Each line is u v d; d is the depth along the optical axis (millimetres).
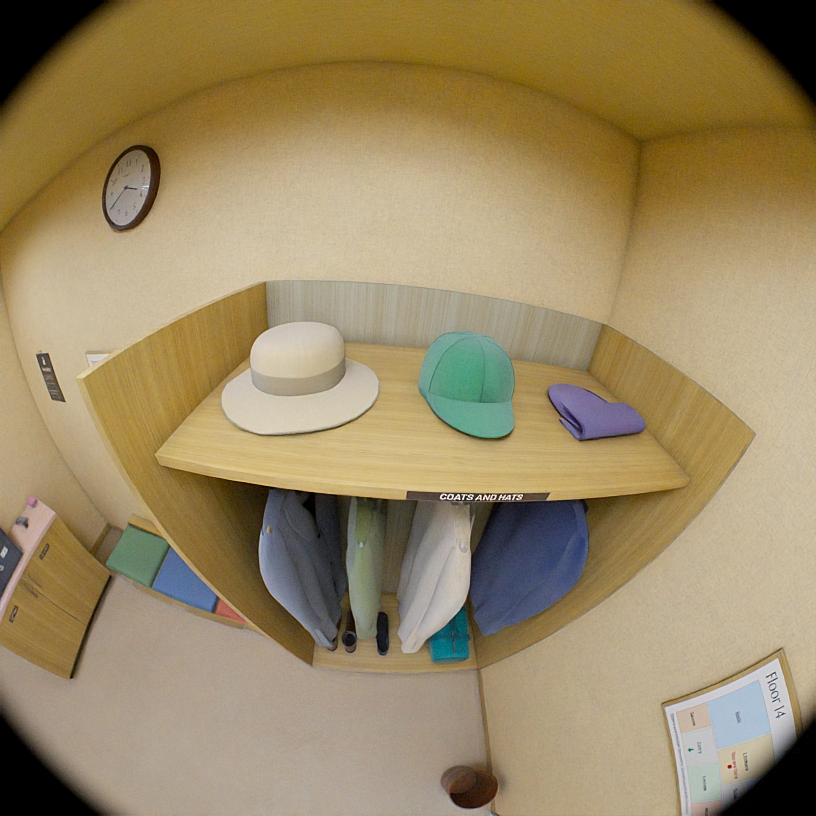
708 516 334
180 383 373
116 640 796
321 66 331
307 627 693
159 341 308
